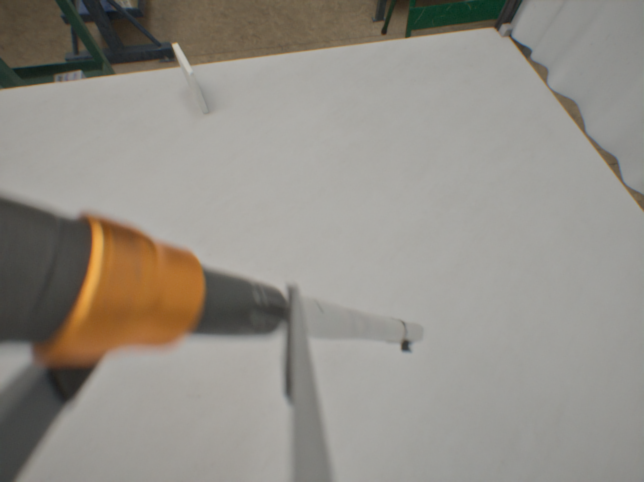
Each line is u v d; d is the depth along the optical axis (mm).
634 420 375
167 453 352
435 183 519
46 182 507
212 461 350
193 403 374
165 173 518
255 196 502
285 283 440
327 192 508
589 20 542
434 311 427
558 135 570
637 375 396
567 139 566
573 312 430
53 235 52
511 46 679
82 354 57
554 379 393
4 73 661
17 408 59
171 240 466
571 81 592
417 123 576
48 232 51
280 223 482
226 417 369
